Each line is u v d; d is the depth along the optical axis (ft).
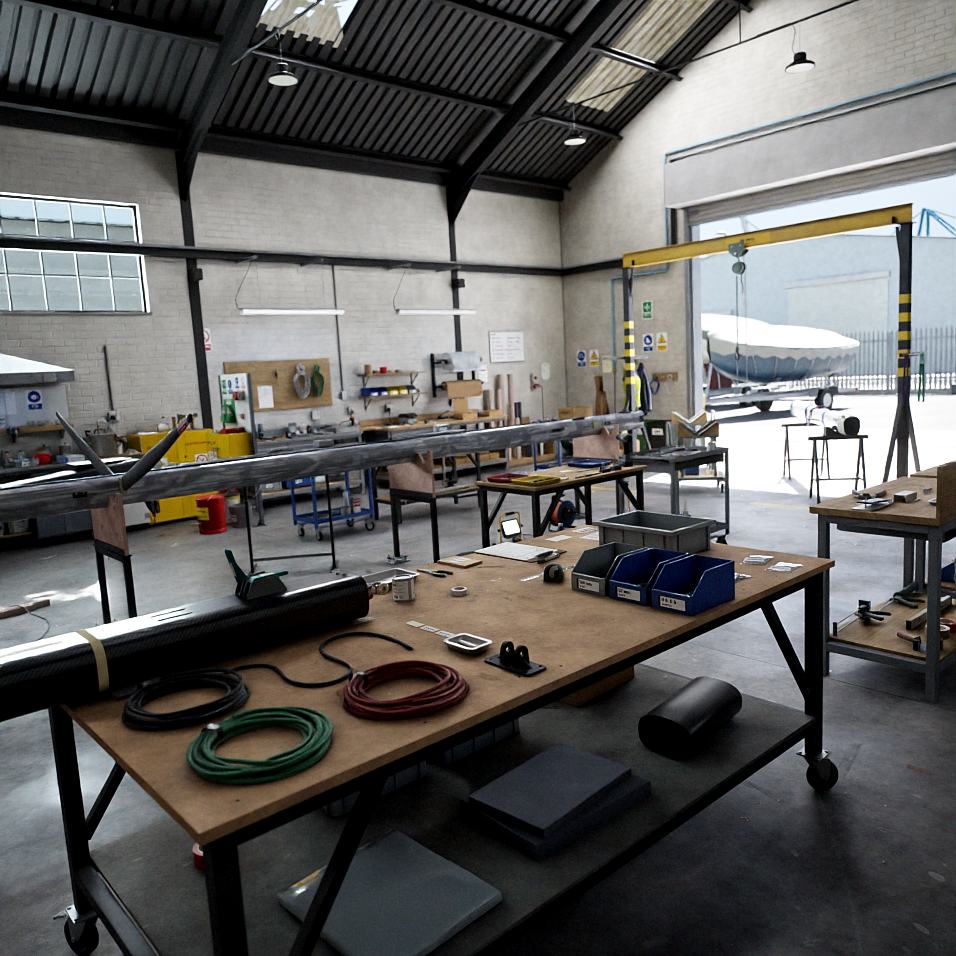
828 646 13.791
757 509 28.900
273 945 6.537
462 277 43.774
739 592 8.755
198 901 7.144
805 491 32.008
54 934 8.391
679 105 41.500
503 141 39.284
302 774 5.282
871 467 37.331
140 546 28.422
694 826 9.680
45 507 16.389
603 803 8.058
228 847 4.891
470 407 44.763
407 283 41.387
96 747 12.706
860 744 11.446
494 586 9.535
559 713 10.563
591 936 7.926
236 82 31.731
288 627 7.775
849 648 13.519
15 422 29.923
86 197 31.112
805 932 7.819
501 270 45.273
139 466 16.262
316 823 8.285
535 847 7.434
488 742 9.746
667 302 43.592
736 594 8.688
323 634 8.117
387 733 5.813
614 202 45.328
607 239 46.026
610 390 47.298
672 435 43.266
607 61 38.573
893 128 32.566
